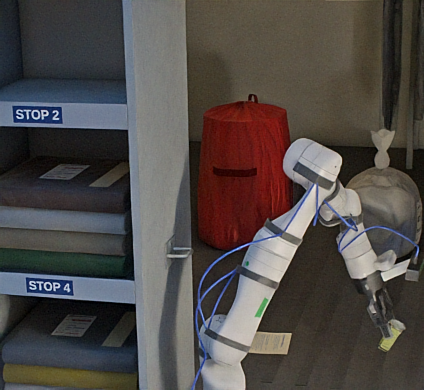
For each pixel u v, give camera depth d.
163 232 2.547
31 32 2.725
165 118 2.505
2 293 2.525
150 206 2.435
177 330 2.720
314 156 2.346
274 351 3.137
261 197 3.882
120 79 2.695
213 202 3.929
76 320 2.763
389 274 2.684
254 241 2.339
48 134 2.801
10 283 2.511
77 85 2.640
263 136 3.836
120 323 2.735
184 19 2.605
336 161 2.349
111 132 2.752
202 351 2.459
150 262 2.462
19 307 2.833
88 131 2.768
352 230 2.662
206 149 3.927
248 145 3.825
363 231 2.649
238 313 2.401
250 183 3.855
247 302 2.398
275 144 3.863
